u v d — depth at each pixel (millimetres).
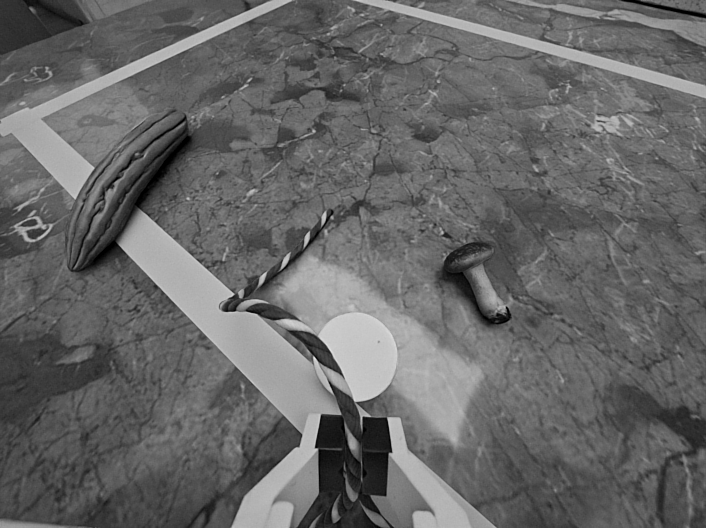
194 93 322
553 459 140
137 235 218
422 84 322
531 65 340
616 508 130
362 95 313
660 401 152
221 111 302
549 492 133
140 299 190
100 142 279
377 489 83
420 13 427
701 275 191
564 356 165
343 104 304
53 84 341
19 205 237
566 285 189
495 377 160
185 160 262
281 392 158
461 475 138
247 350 171
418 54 360
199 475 140
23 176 256
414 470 73
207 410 155
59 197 241
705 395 153
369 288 191
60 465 143
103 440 148
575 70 333
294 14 434
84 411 155
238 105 308
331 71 341
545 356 166
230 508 133
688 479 135
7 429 151
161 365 167
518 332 173
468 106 298
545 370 162
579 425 147
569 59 347
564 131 274
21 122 300
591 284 189
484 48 365
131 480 139
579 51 357
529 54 355
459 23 406
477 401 154
